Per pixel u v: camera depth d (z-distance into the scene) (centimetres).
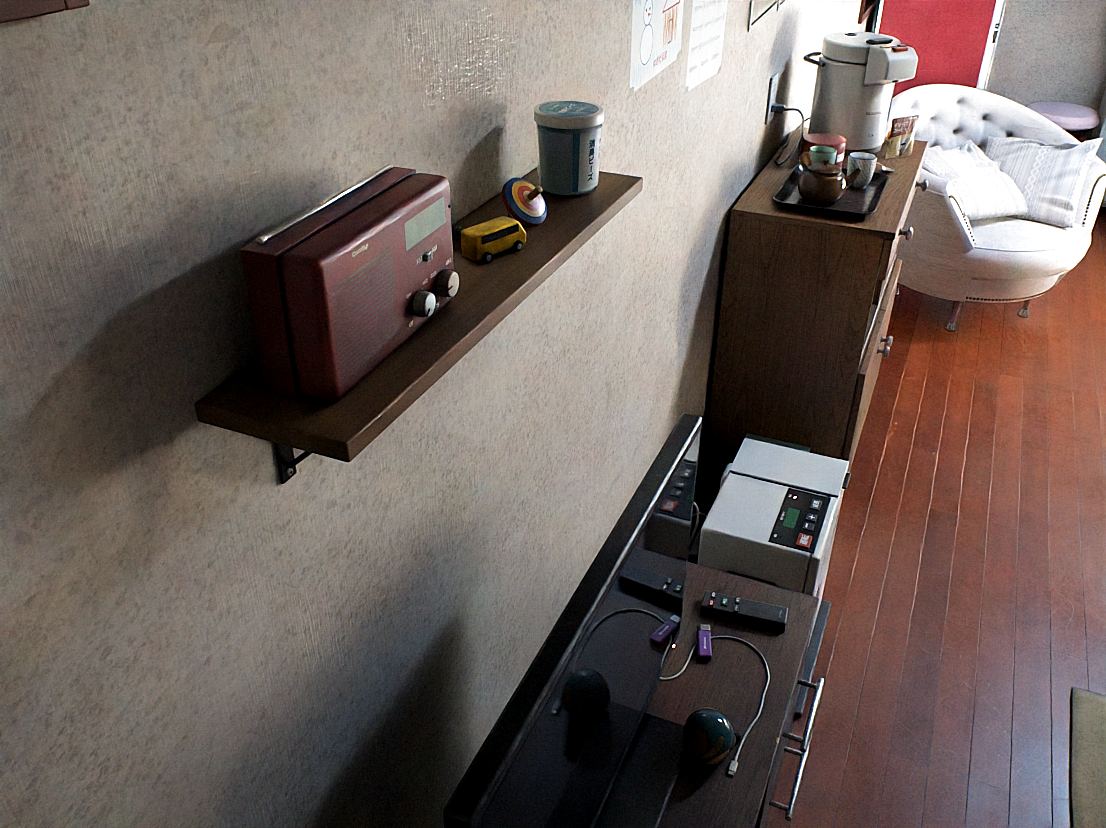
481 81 106.1
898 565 251.3
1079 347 355.8
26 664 64.7
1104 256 430.1
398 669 118.8
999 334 364.2
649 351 197.1
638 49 151.3
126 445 68.8
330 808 110.0
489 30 105.3
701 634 168.3
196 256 71.2
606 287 162.2
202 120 68.9
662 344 205.8
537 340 138.2
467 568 132.3
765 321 243.5
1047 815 188.6
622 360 180.4
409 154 95.5
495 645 149.5
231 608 84.5
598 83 138.7
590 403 167.8
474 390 121.9
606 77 141.1
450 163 103.6
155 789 80.1
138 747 77.0
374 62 86.7
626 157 157.3
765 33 233.8
